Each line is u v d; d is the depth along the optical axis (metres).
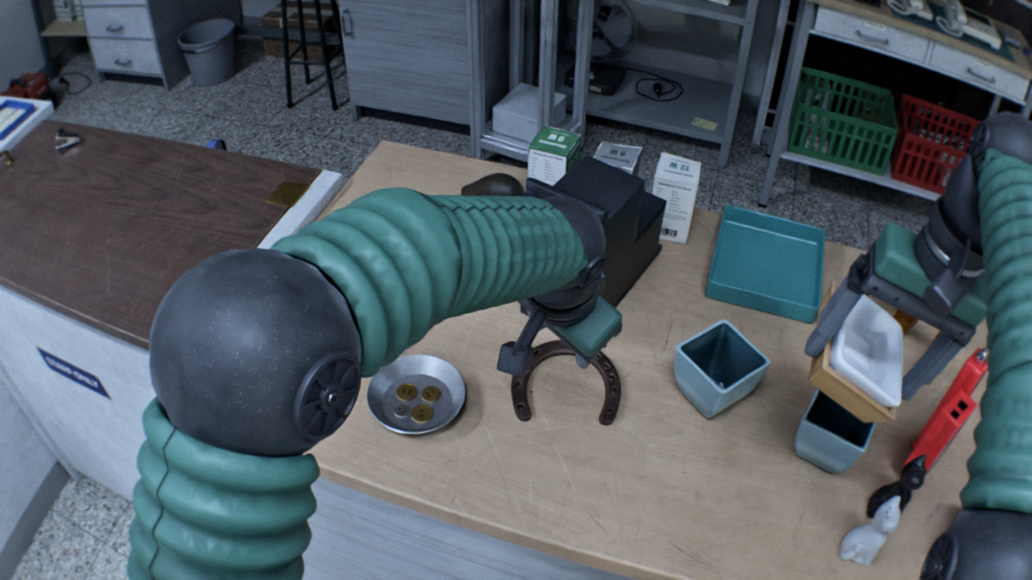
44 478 1.687
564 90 2.938
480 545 0.963
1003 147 0.437
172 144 1.336
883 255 0.549
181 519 0.286
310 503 0.317
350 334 0.309
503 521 0.842
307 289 0.296
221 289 0.279
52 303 1.042
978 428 0.349
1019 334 0.347
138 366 1.090
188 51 3.067
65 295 1.051
